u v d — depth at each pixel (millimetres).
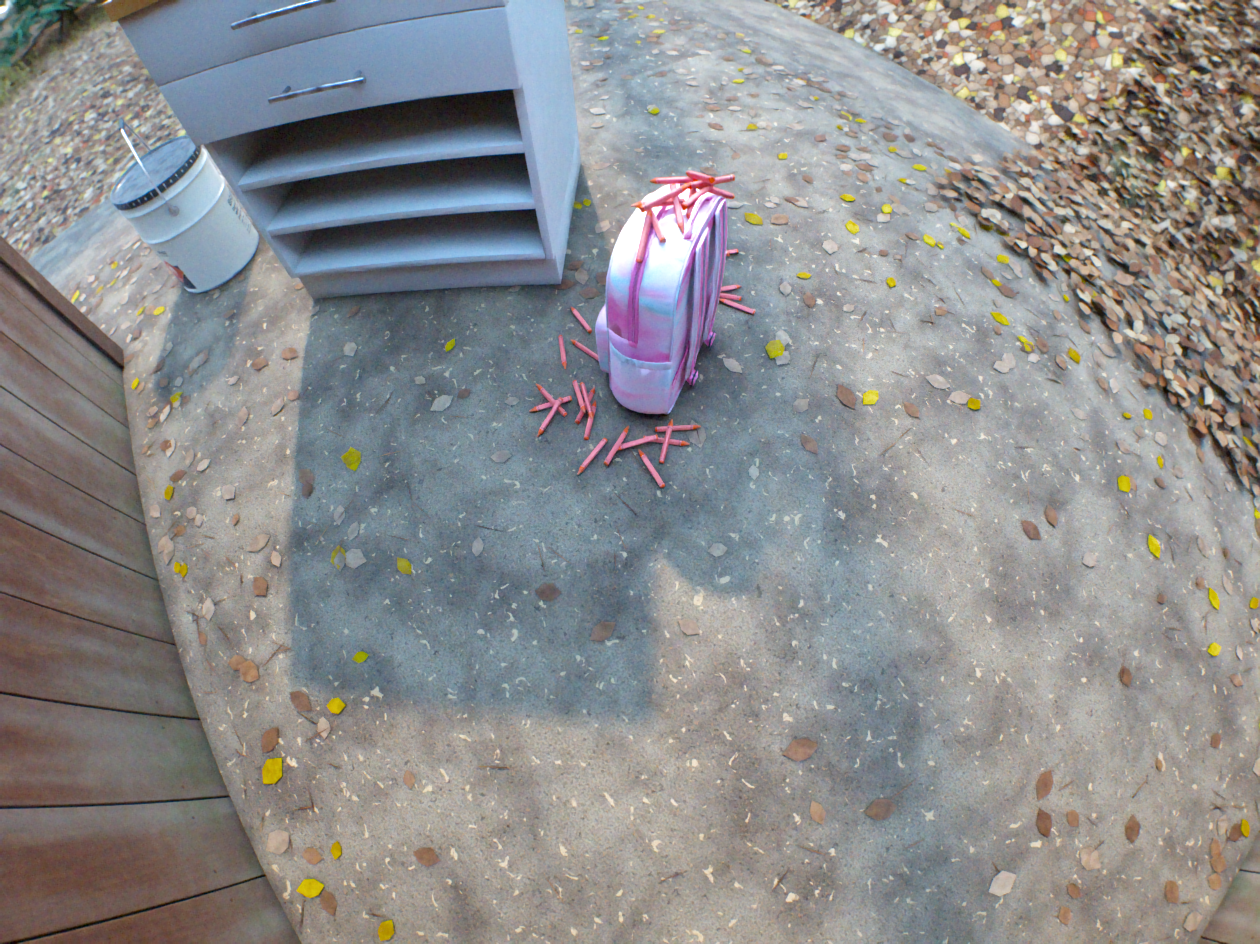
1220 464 1143
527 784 927
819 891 828
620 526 1129
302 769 930
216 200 1329
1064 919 750
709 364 1288
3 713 510
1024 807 856
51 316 1082
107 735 692
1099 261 1435
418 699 992
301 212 1177
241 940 669
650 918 823
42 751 544
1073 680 950
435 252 1295
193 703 974
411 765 940
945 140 1767
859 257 1439
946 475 1155
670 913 825
